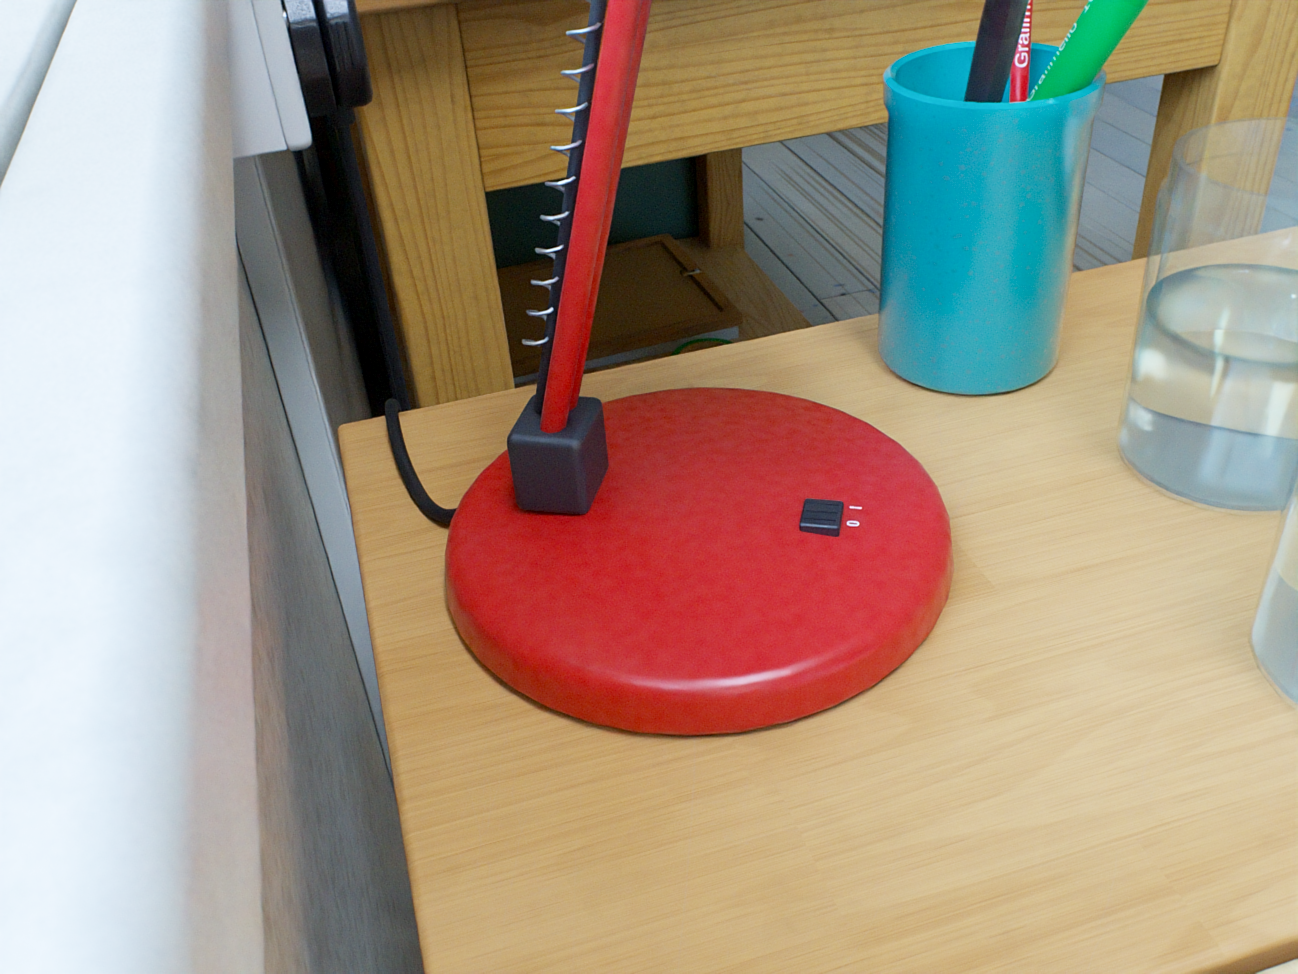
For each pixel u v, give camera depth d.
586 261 0.324
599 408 0.373
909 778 0.308
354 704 0.573
